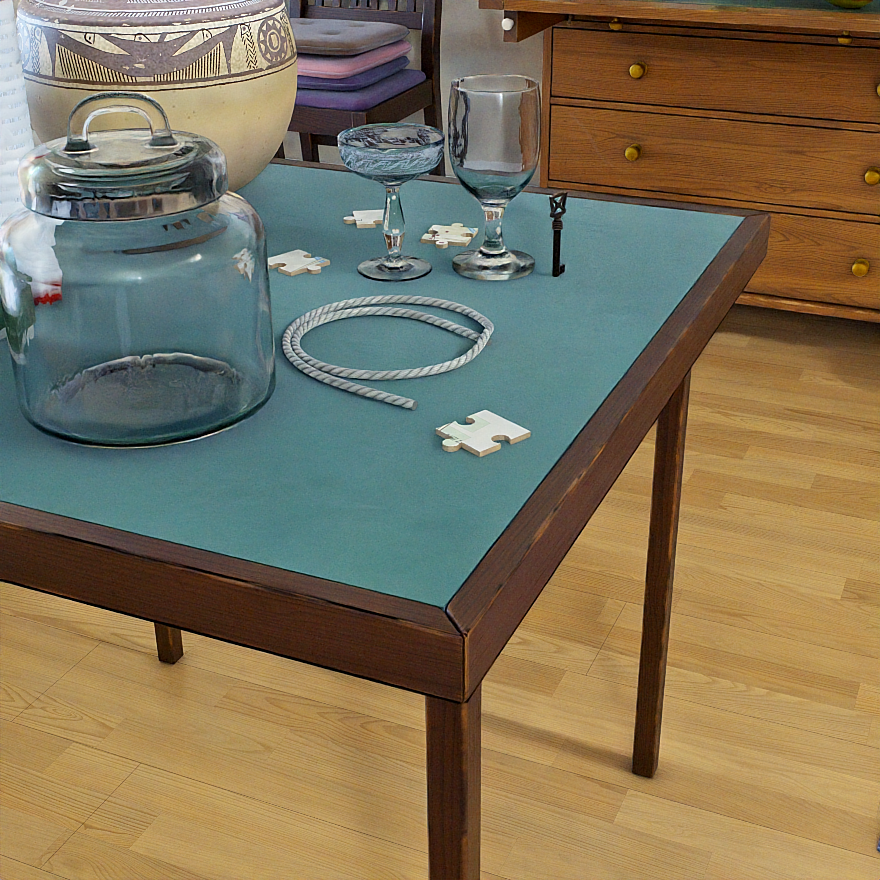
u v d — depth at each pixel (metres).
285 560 0.746
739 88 2.643
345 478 0.833
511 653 1.871
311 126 3.028
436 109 3.321
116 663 1.857
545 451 0.864
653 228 1.288
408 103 3.168
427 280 1.160
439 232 1.269
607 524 2.192
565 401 0.933
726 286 1.172
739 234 1.266
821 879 1.483
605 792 1.613
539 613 1.960
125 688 1.806
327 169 1.493
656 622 1.530
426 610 0.698
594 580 2.039
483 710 1.757
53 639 1.910
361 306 1.104
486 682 1.811
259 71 1.260
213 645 1.894
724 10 2.232
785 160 2.666
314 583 0.723
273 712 1.757
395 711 1.757
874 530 2.167
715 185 2.746
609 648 1.880
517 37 2.486
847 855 1.516
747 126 2.668
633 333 1.045
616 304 1.103
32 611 1.975
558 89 2.796
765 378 2.717
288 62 1.304
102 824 1.571
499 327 1.059
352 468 0.845
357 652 0.712
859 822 1.563
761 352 2.840
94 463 0.854
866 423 2.525
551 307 1.098
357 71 2.986
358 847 1.534
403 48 3.151
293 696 1.787
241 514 0.793
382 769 1.654
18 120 1.059
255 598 0.726
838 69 2.551
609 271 1.177
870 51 2.514
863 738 1.700
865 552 2.106
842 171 2.629
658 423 1.420
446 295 1.126
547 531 0.782
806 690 1.790
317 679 1.820
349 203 1.372
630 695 1.783
